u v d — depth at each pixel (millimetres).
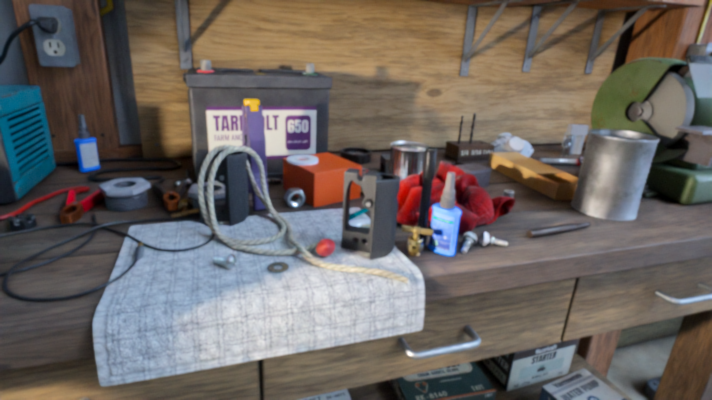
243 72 795
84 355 392
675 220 697
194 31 855
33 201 642
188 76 699
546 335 687
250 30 887
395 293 471
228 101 735
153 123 889
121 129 923
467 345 580
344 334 459
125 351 390
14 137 639
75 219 591
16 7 768
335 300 449
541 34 1110
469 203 615
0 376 432
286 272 478
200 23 854
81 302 415
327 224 613
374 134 1056
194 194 624
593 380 1127
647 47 1178
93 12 806
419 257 534
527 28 1091
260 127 633
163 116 890
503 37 1078
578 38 1150
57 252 508
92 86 846
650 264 615
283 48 920
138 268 473
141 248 500
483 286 524
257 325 426
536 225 652
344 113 1013
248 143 638
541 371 1262
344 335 460
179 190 682
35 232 557
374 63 995
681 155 727
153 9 821
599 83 1224
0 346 366
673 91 698
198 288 438
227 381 521
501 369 1250
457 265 518
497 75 1109
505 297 627
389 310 471
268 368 534
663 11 1132
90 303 414
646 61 720
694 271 757
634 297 727
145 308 401
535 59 1129
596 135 679
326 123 804
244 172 585
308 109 783
